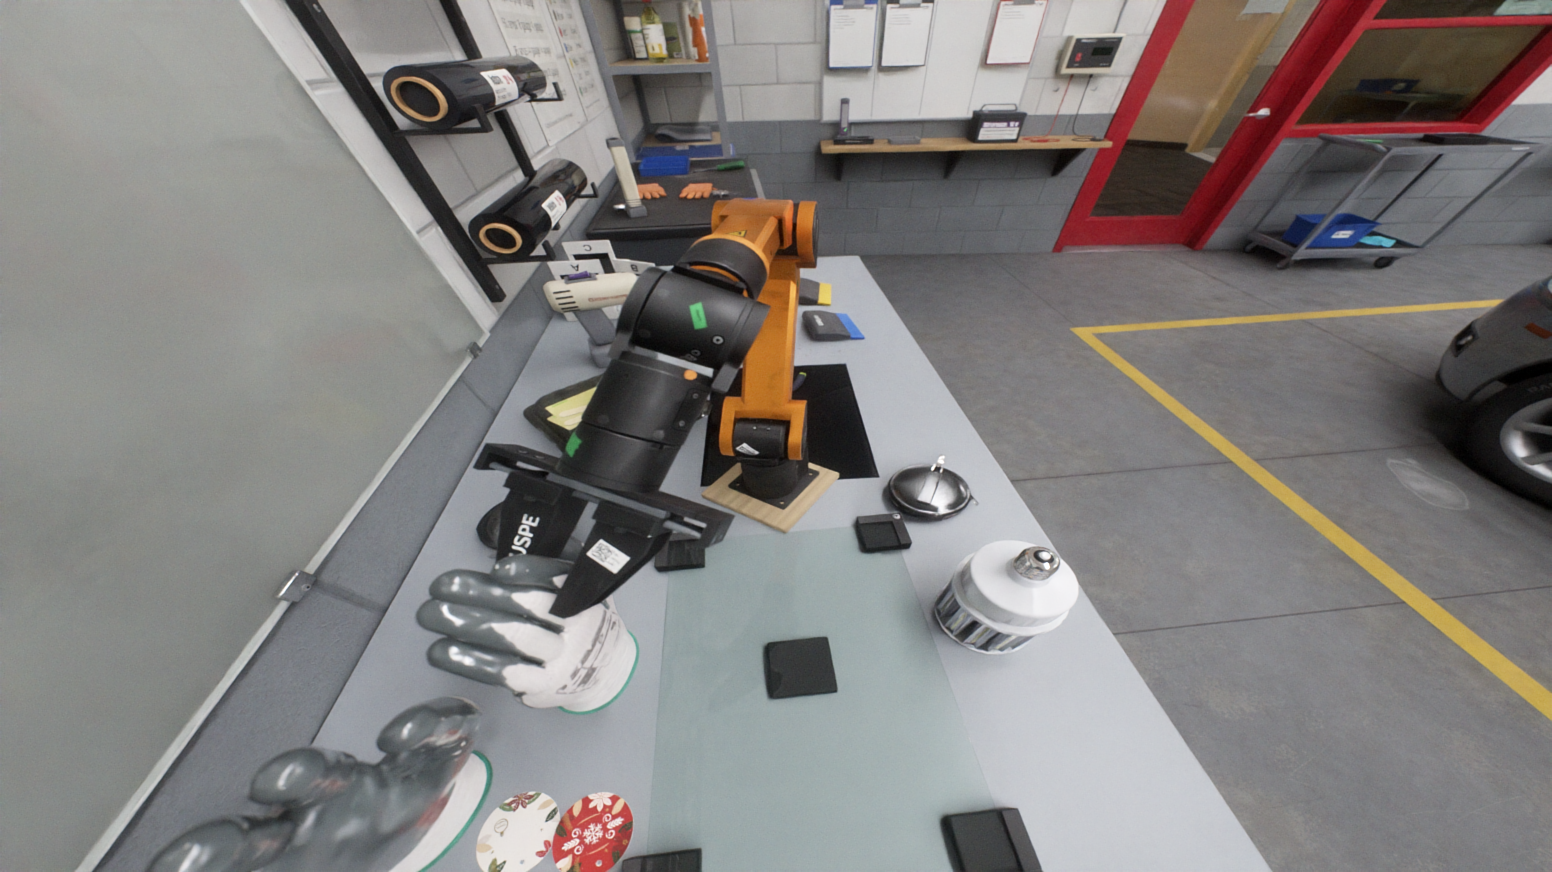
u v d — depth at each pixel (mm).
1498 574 1409
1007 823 366
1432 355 2332
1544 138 2878
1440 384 1860
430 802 265
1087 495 1678
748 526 615
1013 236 3409
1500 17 2486
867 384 859
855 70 2596
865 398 826
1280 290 2932
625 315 250
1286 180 3084
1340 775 1041
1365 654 1239
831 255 3538
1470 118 2848
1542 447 1618
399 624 521
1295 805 1003
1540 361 1548
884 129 2846
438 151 757
